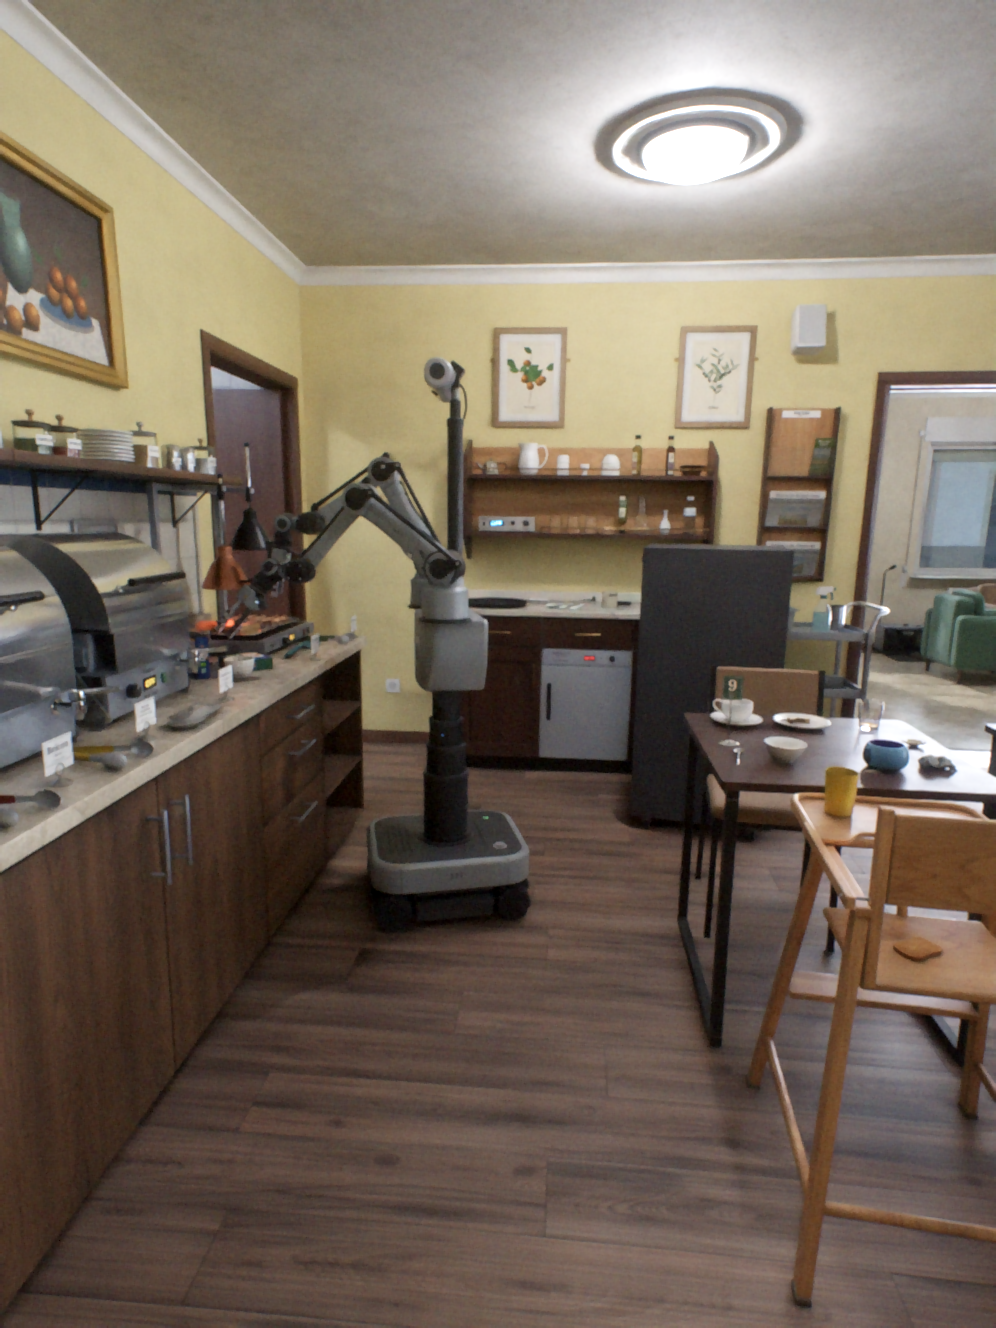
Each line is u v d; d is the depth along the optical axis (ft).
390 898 8.577
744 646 10.720
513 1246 5.011
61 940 4.588
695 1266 4.906
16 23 7.113
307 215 11.687
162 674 6.786
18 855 4.059
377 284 14.211
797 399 13.968
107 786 4.816
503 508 14.718
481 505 14.743
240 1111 6.086
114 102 8.486
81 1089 4.845
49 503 7.697
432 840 9.110
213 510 11.124
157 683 6.735
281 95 8.395
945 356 13.632
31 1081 4.386
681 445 14.288
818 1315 4.637
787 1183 5.519
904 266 13.361
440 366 7.758
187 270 10.297
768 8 6.891
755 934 8.755
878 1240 5.115
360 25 7.189
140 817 5.379
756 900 9.532
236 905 7.014
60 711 5.402
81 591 5.907
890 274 13.442
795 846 11.124
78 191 7.908
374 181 10.458
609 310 13.960
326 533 8.444
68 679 5.438
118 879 5.143
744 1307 4.668
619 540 14.712
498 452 14.529
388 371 14.496
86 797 4.618
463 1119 6.028
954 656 22.206
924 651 24.084
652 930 8.795
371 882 8.753
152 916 5.586
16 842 4.041
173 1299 4.670
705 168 9.179
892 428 26.674
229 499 14.453
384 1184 5.448
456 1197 5.353
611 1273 4.850
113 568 6.226
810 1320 4.607
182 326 10.198
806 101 8.375
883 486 27.051
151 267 9.441
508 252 13.132
